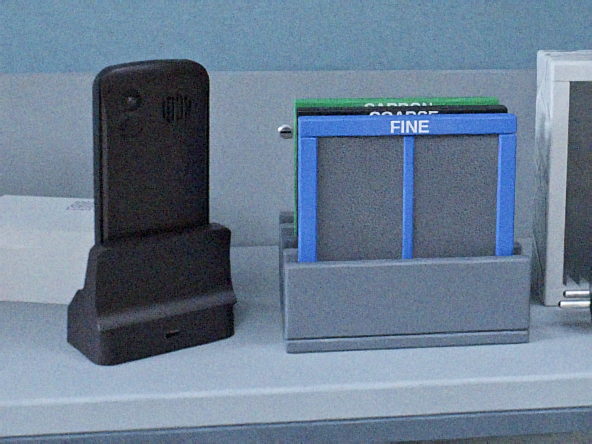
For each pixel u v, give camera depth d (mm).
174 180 700
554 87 760
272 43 911
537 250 800
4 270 770
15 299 772
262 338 722
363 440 665
